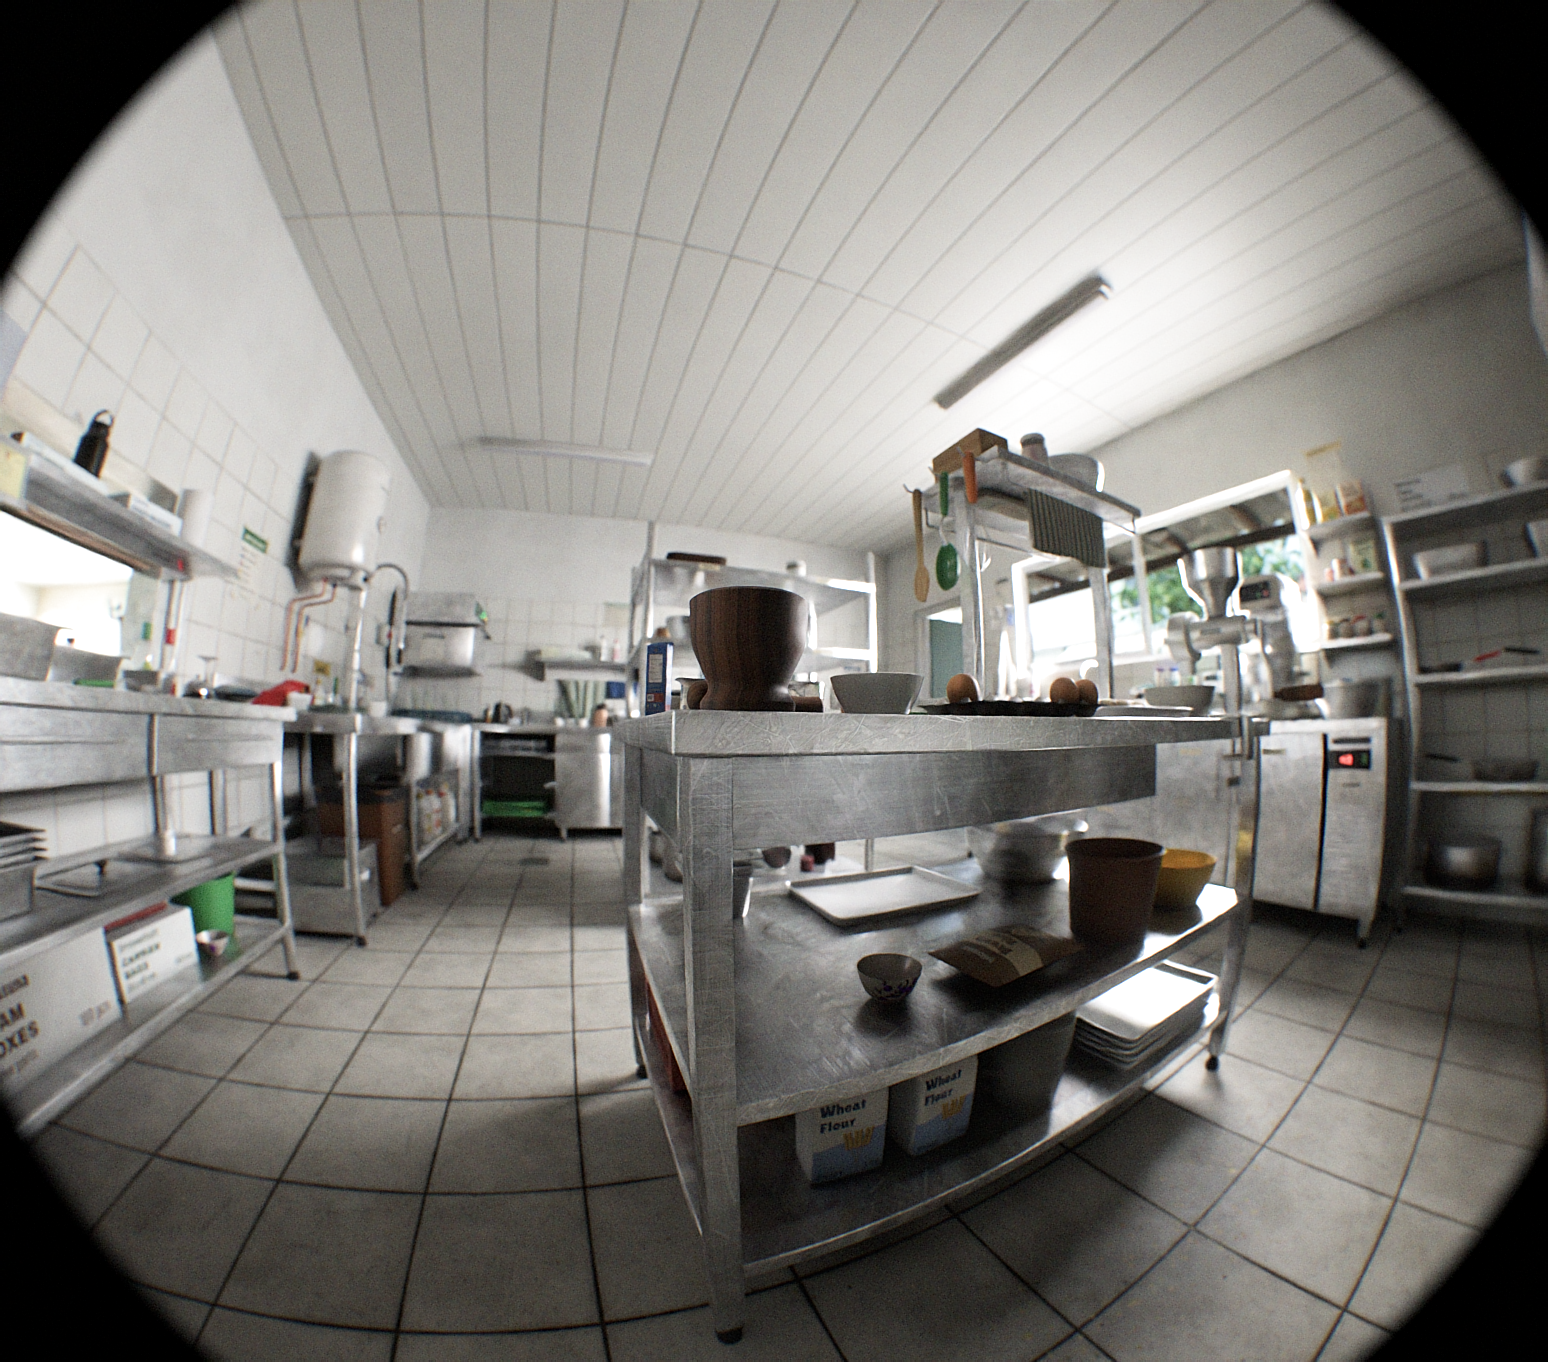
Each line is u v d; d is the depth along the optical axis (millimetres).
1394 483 1235
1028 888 1181
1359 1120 514
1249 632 825
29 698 327
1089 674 3255
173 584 1078
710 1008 441
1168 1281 385
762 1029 606
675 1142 660
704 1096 430
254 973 1099
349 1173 553
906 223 1575
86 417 566
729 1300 408
